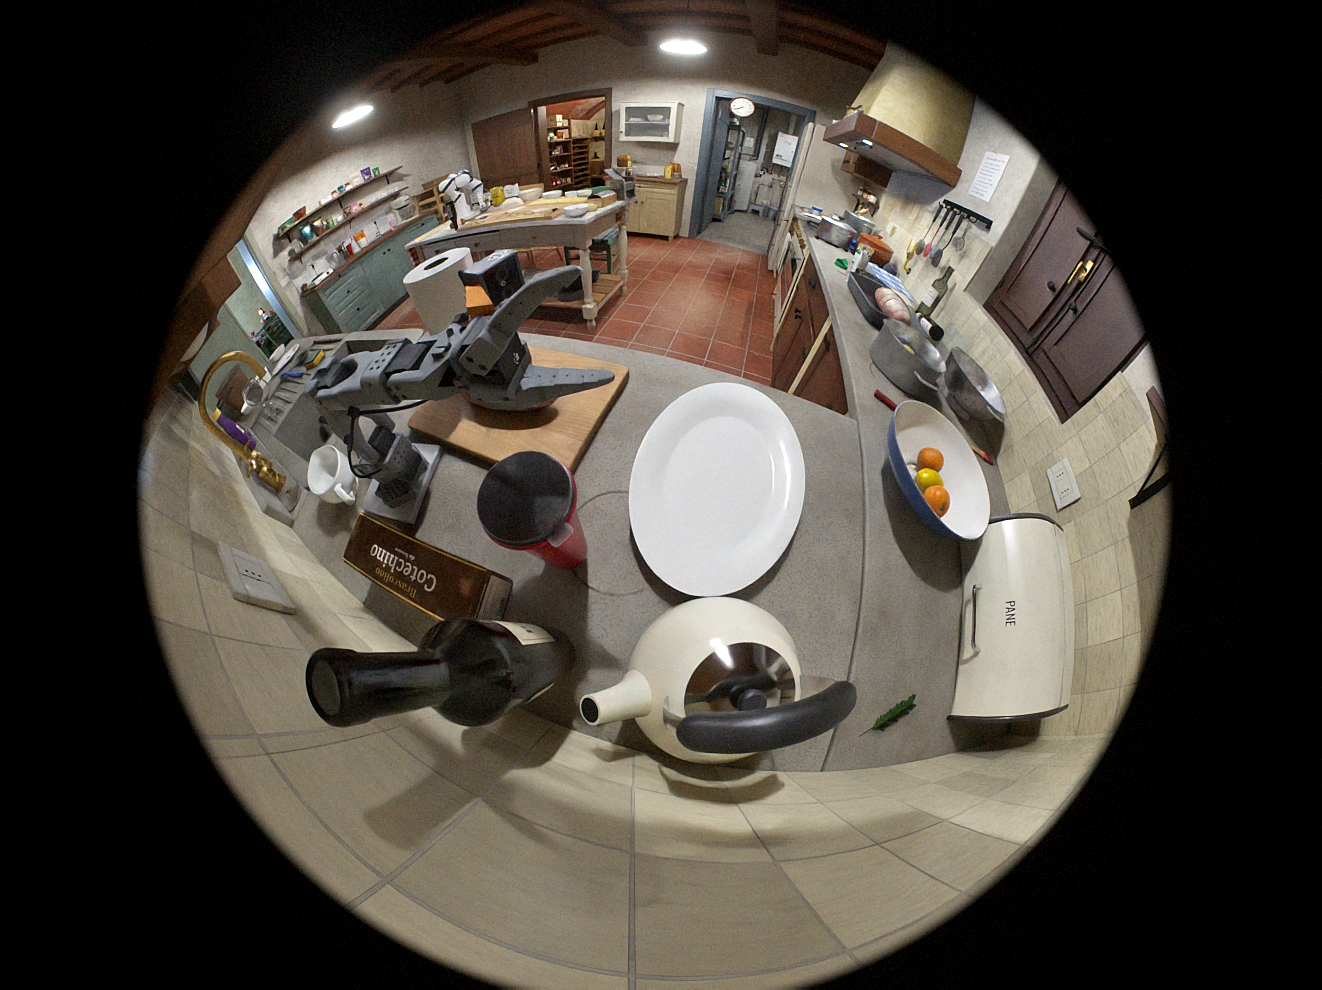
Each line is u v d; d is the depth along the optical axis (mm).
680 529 394
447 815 75
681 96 1233
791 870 78
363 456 259
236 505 174
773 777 245
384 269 1786
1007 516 312
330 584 281
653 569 350
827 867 73
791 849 103
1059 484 286
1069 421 248
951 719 257
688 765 261
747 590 370
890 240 1136
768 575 380
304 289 1125
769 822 145
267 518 261
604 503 410
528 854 73
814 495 435
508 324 135
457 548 368
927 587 375
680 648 240
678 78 1006
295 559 246
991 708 199
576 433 430
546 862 71
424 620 320
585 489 417
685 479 426
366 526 289
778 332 1757
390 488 363
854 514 425
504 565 364
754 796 195
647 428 466
